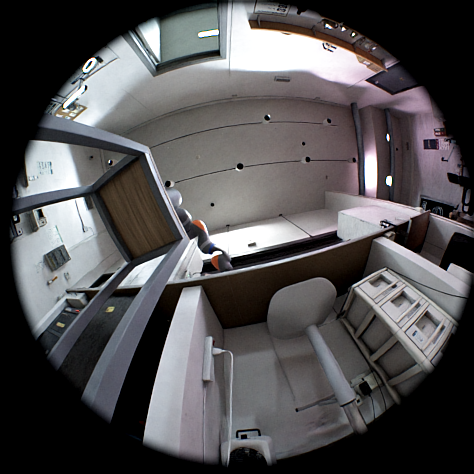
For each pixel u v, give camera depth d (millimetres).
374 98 1499
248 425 302
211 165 2689
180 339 427
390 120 1793
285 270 767
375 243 765
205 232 1183
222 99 2061
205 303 720
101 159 2072
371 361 391
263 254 1909
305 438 187
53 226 1007
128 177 451
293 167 2874
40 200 156
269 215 3240
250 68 1248
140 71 768
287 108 2332
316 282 601
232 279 747
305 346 680
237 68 1225
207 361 438
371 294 522
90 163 1769
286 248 1890
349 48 507
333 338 664
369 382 301
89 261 1700
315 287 591
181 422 150
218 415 307
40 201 156
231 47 797
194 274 1402
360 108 2136
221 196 2959
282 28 468
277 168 2855
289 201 3165
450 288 202
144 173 459
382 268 646
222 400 413
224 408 384
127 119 1629
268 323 597
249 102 2232
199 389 313
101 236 2117
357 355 494
